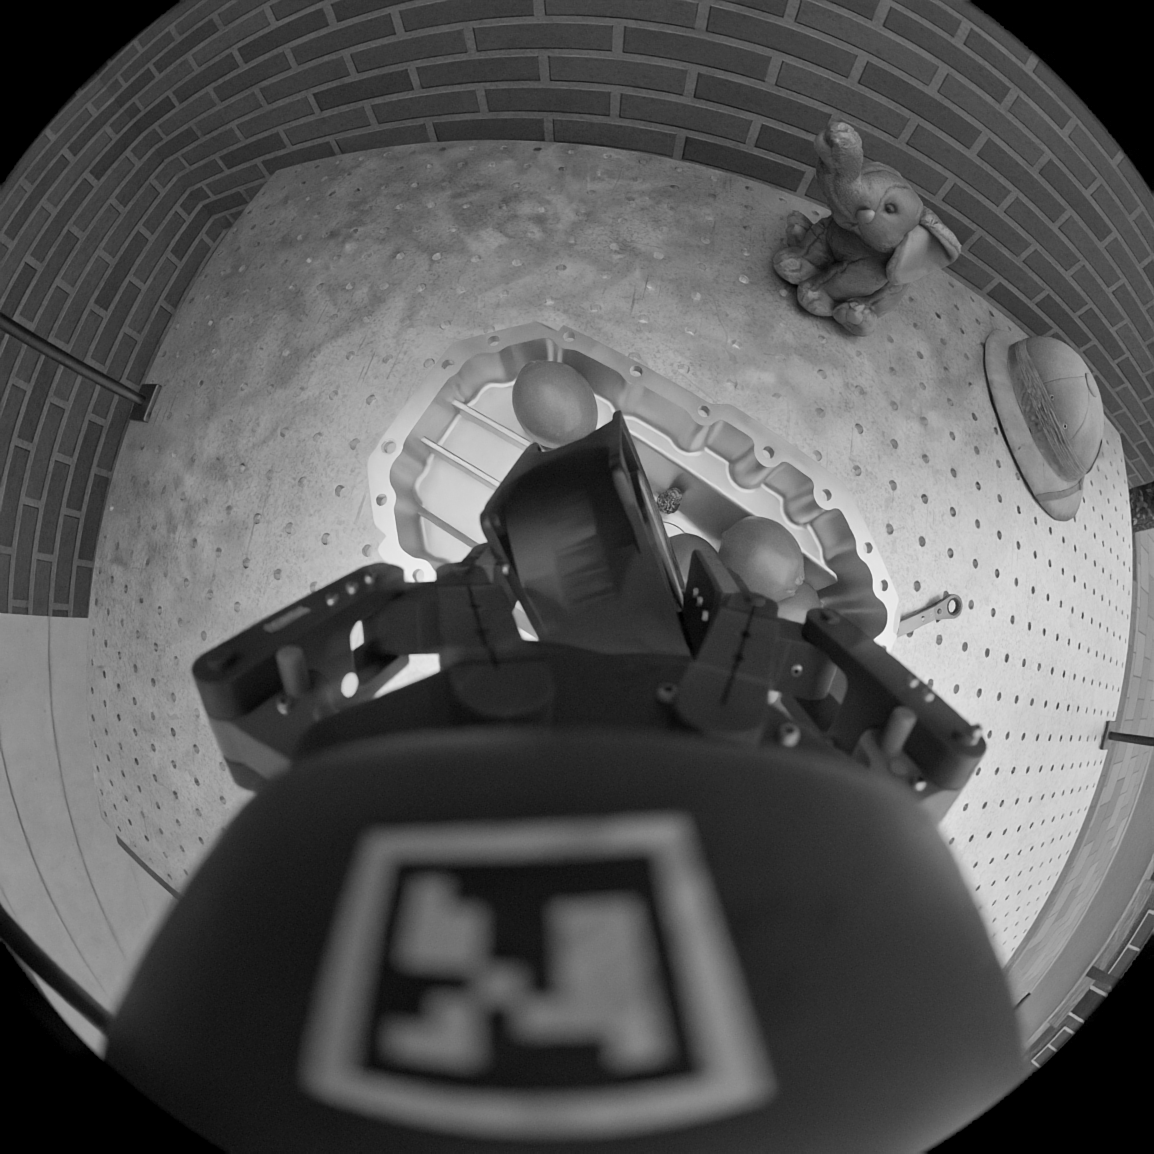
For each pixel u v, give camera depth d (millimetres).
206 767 412
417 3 227
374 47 315
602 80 423
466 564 109
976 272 514
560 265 463
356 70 363
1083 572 411
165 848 397
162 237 569
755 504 362
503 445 366
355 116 488
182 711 419
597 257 461
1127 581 404
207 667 58
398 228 474
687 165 480
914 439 435
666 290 455
